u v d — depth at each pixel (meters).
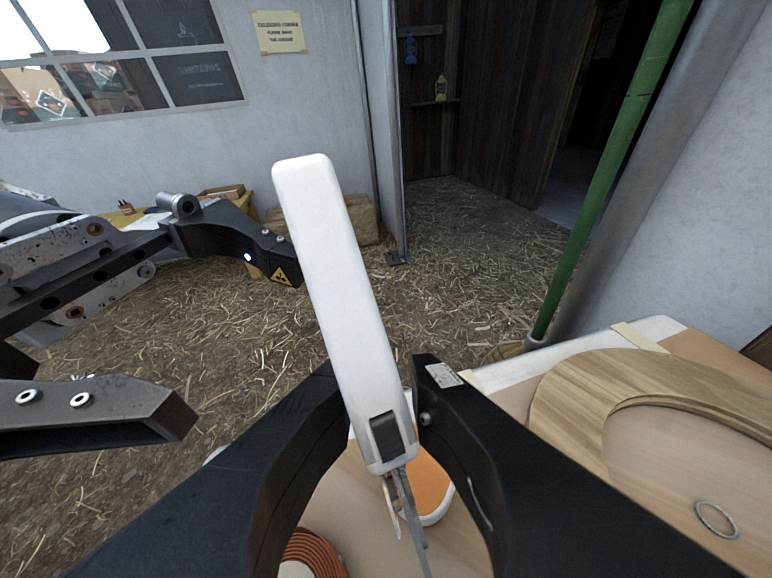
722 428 0.222
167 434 0.083
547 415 0.229
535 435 0.060
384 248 2.065
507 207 2.515
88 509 0.815
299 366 1.192
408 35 2.612
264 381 1.143
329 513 0.201
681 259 0.353
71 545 0.747
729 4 0.239
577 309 0.482
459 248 1.947
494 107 2.521
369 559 0.179
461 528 0.187
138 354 1.357
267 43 1.633
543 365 0.289
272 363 1.222
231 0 1.500
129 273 0.143
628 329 0.316
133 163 1.811
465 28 2.674
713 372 0.246
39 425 0.067
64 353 1.419
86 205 1.878
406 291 1.577
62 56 1.454
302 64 1.742
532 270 1.628
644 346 0.295
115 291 0.139
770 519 0.176
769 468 0.198
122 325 1.574
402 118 3.137
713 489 0.191
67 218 0.117
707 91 0.273
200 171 1.942
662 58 0.251
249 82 1.725
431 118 3.209
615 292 0.452
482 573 0.169
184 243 0.152
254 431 0.065
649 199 0.346
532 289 1.477
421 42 2.757
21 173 1.692
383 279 1.707
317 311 0.076
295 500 0.064
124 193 1.895
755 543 0.168
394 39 1.172
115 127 1.681
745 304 0.305
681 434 0.221
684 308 0.362
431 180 3.581
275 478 0.057
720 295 0.324
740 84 0.272
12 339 1.567
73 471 0.912
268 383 1.133
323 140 2.033
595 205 0.345
